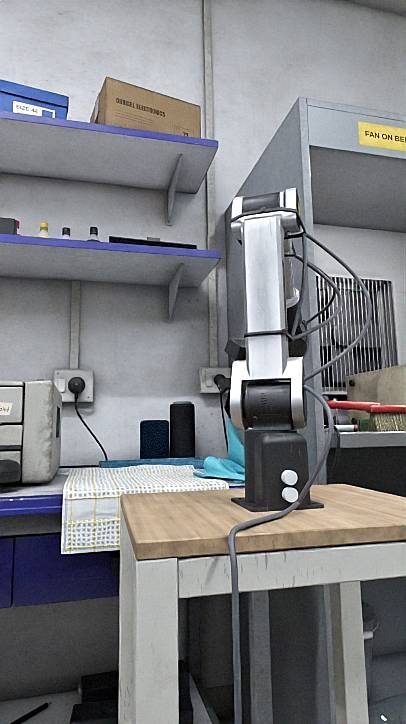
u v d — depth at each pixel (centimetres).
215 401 155.0
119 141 133.7
